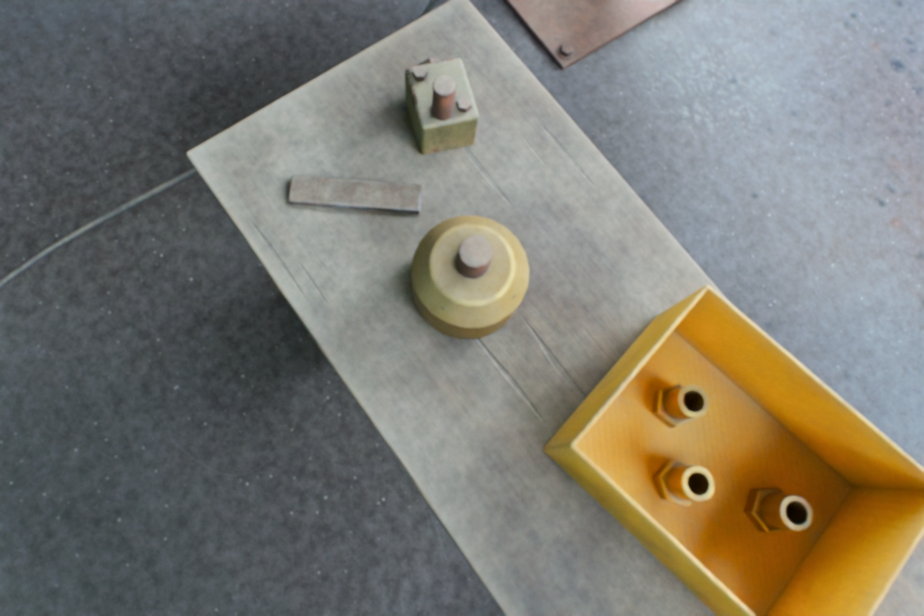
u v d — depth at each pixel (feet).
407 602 2.225
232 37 2.845
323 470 2.335
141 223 2.567
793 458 1.492
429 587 2.243
